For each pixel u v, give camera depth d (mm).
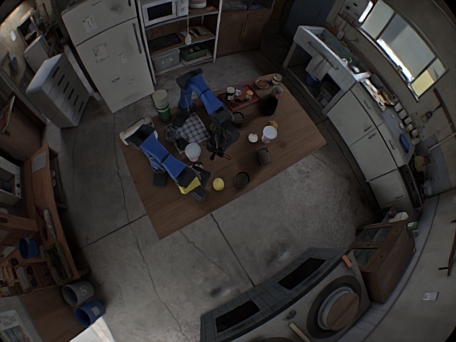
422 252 847
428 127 1106
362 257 1299
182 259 1544
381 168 1649
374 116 1480
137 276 1434
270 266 1603
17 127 1098
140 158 1060
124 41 1151
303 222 1765
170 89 2064
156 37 1760
